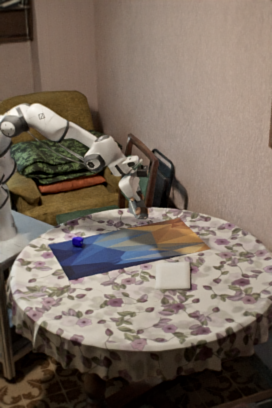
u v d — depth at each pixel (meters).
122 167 3.030
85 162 3.062
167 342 2.567
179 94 3.870
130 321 2.697
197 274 2.996
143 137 4.512
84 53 5.087
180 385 3.469
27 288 2.915
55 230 3.355
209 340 2.571
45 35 4.923
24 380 3.520
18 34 5.067
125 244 3.234
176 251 3.169
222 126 3.461
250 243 3.225
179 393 3.416
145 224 3.415
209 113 3.569
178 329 2.646
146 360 2.544
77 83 5.162
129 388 3.301
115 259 3.114
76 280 2.968
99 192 4.419
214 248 3.194
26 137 4.685
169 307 2.778
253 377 3.513
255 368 3.575
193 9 3.525
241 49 3.153
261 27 2.964
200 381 3.493
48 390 3.450
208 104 3.561
